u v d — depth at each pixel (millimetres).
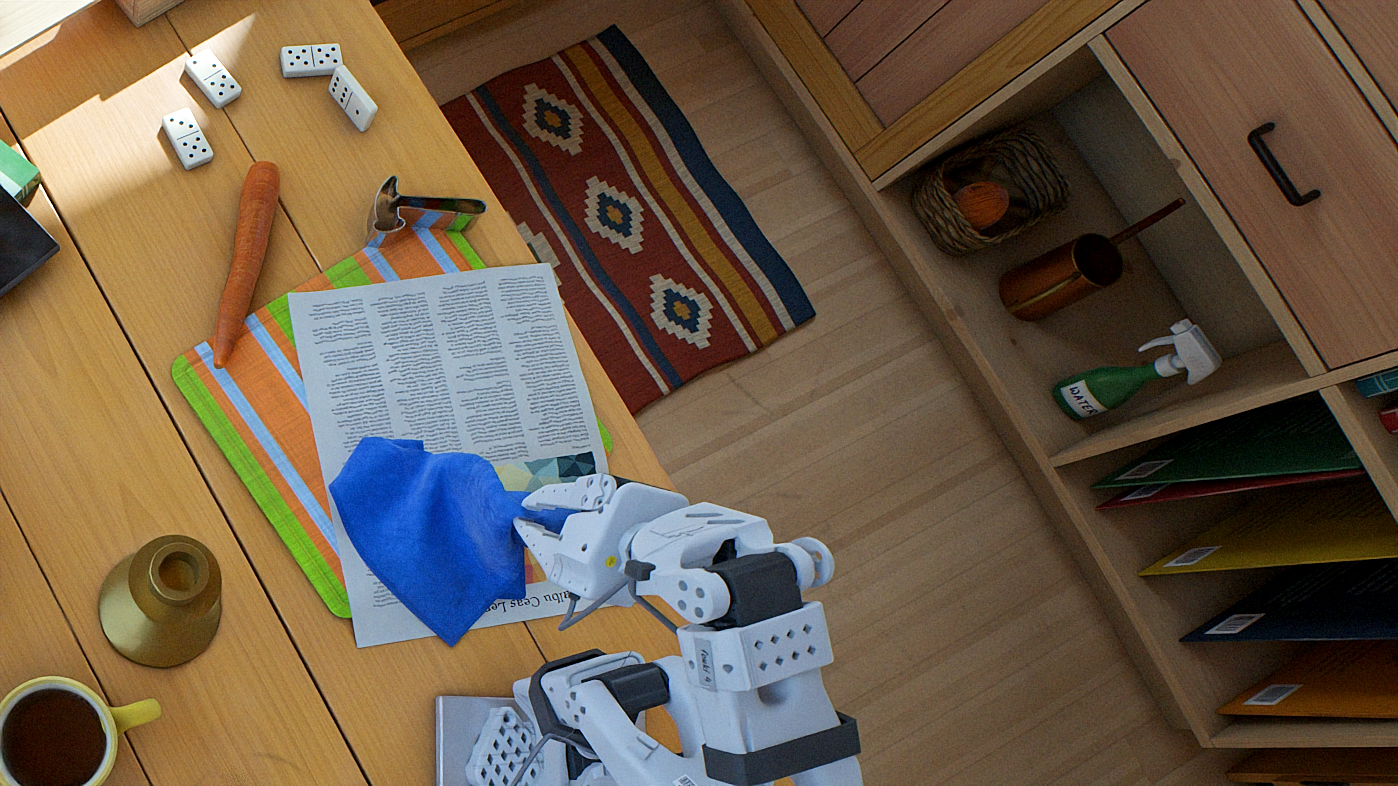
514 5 1419
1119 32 985
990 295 1329
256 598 610
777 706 370
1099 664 1339
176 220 647
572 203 1443
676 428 1396
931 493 1378
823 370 1406
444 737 587
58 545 617
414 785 593
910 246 1343
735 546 390
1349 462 992
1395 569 1121
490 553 562
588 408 621
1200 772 1314
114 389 631
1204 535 1266
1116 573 1269
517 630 606
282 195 649
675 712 463
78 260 644
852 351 1410
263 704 601
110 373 632
